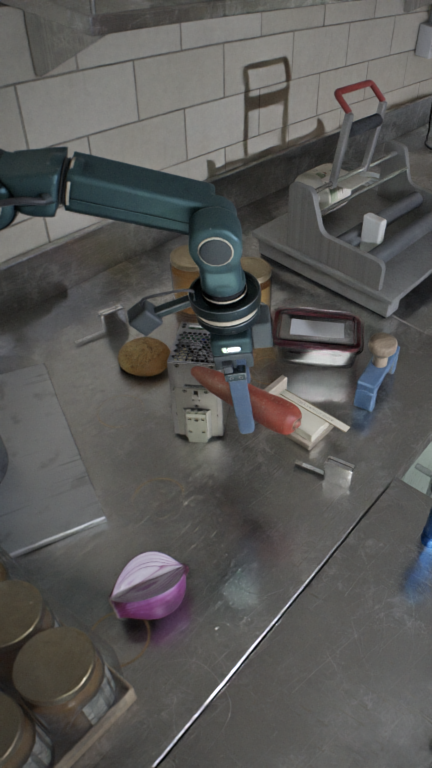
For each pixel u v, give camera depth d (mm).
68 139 881
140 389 864
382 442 882
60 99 839
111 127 938
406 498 817
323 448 852
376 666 643
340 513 779
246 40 1099
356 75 1462
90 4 604
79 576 648
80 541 677
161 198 522
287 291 1105
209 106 1099
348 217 1242
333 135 1471
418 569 741
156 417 833
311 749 571
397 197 1318
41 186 475
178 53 981
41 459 733
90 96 879
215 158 1178
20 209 482
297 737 576
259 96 1203
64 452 747
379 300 1081
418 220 1190
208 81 1068
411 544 765
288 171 1381
